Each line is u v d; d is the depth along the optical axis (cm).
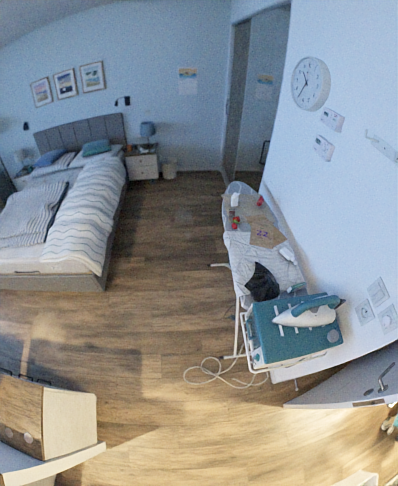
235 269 99.8
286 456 95.7
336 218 76.3
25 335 151.2
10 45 103.5
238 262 102.2
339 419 108.5
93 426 100.9
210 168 321.6
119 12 121.7
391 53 22.5
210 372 145.1
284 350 62.6
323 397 89.9
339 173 70.1
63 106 209.5
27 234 162.2
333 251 79.9
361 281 62.2
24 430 49.6
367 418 101.5
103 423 113.7
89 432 92.7
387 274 49.3
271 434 110.4
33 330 155.8
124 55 172.8
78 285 170.7
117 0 103.0
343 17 29.6
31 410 57.7
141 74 197.7
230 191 139.1
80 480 74.3
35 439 48.3
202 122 260.8
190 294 189.6
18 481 20.4
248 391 135.2
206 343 161.3
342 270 73.9
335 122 60.9
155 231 237.6
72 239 151.0
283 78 93.1
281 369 127.1
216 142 287.1
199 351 157.0
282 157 118.2
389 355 80.9
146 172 278.2
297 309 62.4
